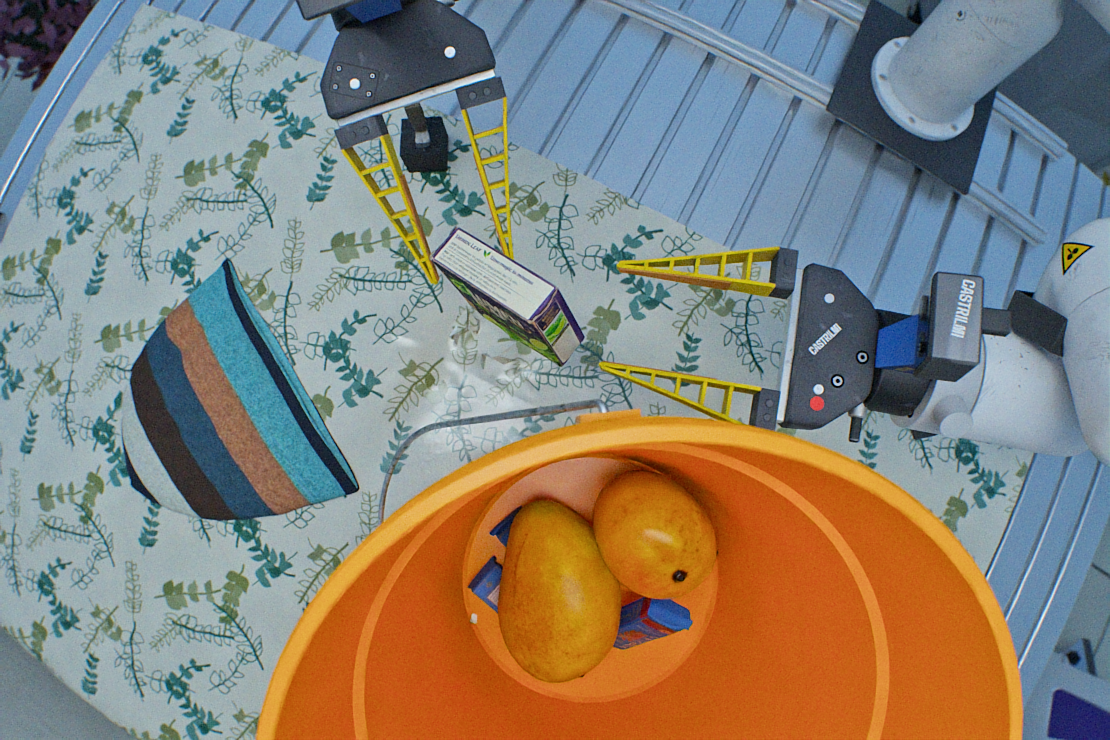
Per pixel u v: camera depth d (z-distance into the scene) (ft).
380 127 1.025
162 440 1.731
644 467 1.765
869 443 1.766
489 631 1.754
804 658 1.137
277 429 1.748
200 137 1.886
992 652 0.572
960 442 1.757
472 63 0.959
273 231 1.855
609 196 1.830
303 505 1.773
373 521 1.791
